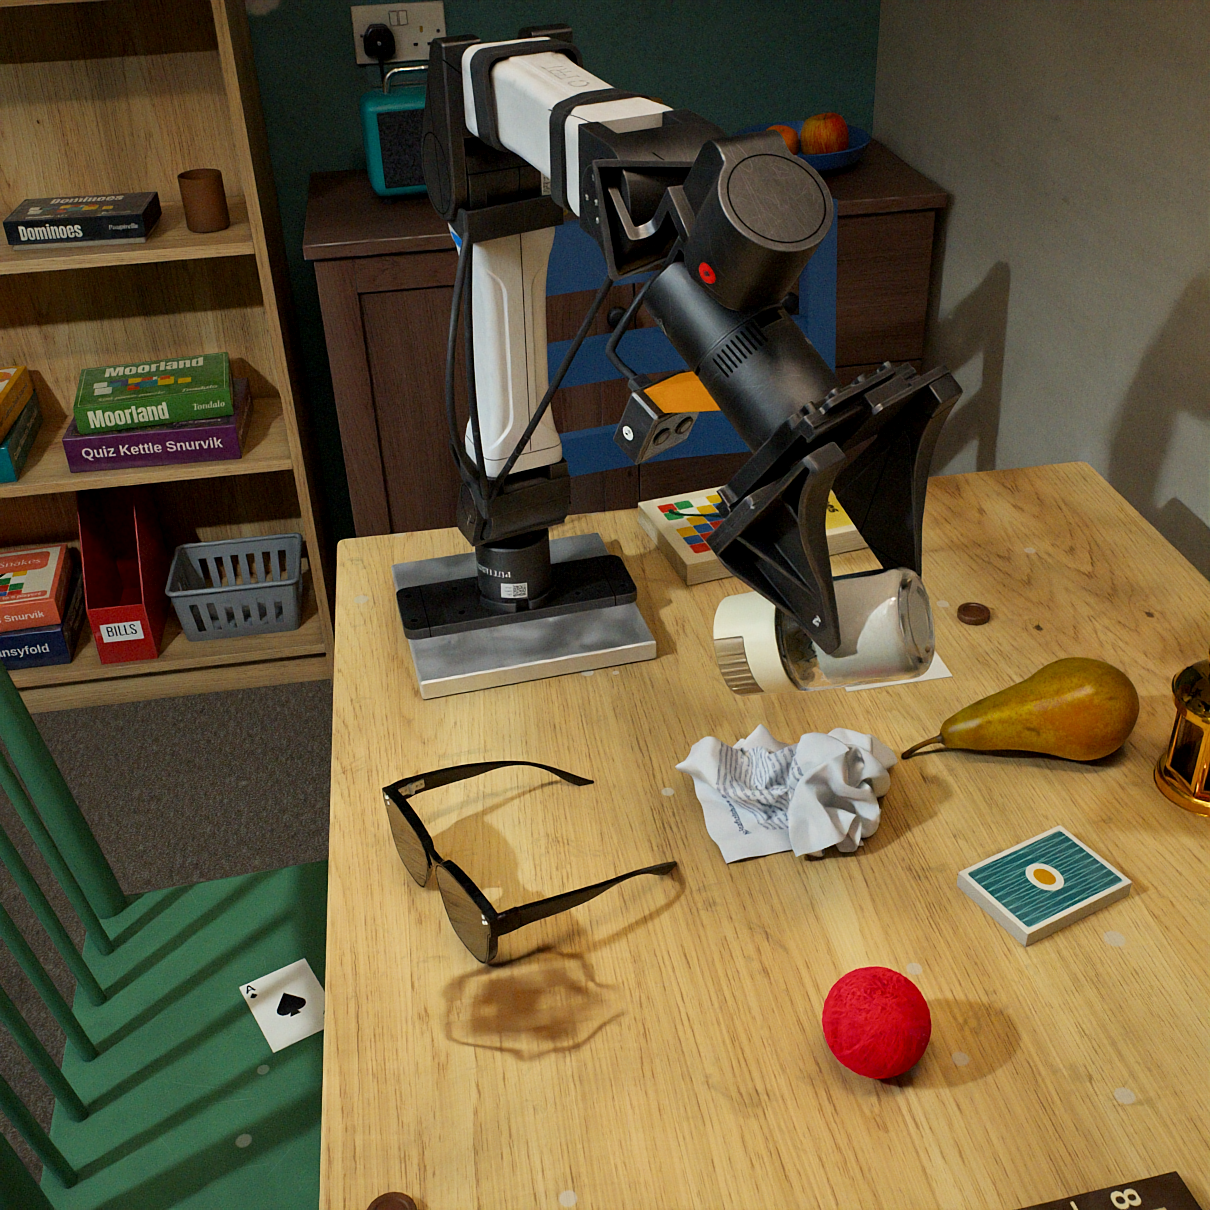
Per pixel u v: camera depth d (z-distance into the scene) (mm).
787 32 2260
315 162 2253
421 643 1125
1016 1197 702
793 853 924
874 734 1030
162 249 1999
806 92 2316
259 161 2049
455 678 1084
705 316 687
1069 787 971
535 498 1068
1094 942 847
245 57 2019
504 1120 752
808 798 908
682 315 693
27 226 1999
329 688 2424
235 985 1245
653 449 784
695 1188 713
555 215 949
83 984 1214
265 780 2212
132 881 2024
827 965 839
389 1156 736
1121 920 861
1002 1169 716
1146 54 1479
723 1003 816
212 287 2304
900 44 2191
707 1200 707
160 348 2345
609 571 1193
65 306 2283
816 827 910
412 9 2146
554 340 2064
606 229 700
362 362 2027
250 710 2376
